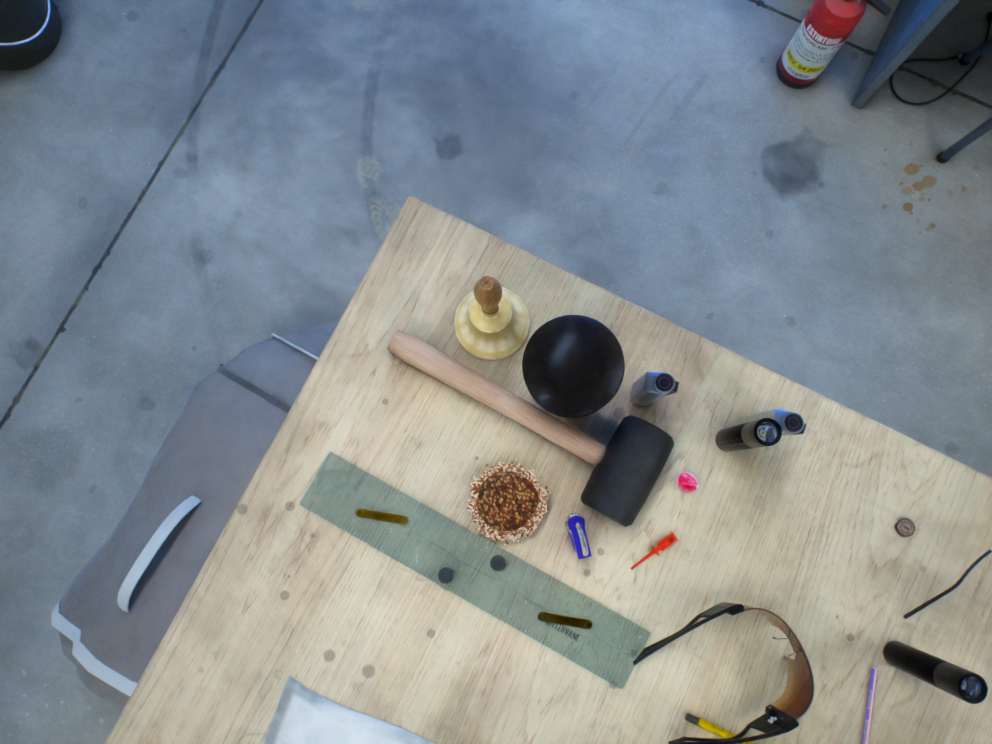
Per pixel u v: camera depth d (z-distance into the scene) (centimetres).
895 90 175.2
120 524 134.9
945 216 170.3
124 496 161.1
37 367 165.7
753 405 73.5
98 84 176.3
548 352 62.6
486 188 171.8
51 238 170.3
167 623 123.6
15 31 164.3
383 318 75.0
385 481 72.4
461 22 178.4
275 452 72.9
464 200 171.3
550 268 75.7
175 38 178.1
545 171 172.4
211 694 69.4
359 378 74.0
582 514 71.9
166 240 170.2
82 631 129.1
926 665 62.7
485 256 76.0
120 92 175.9
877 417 163.2
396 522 71.2
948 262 168.6
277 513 72.0
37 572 158.7
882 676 69.4
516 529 70.5
